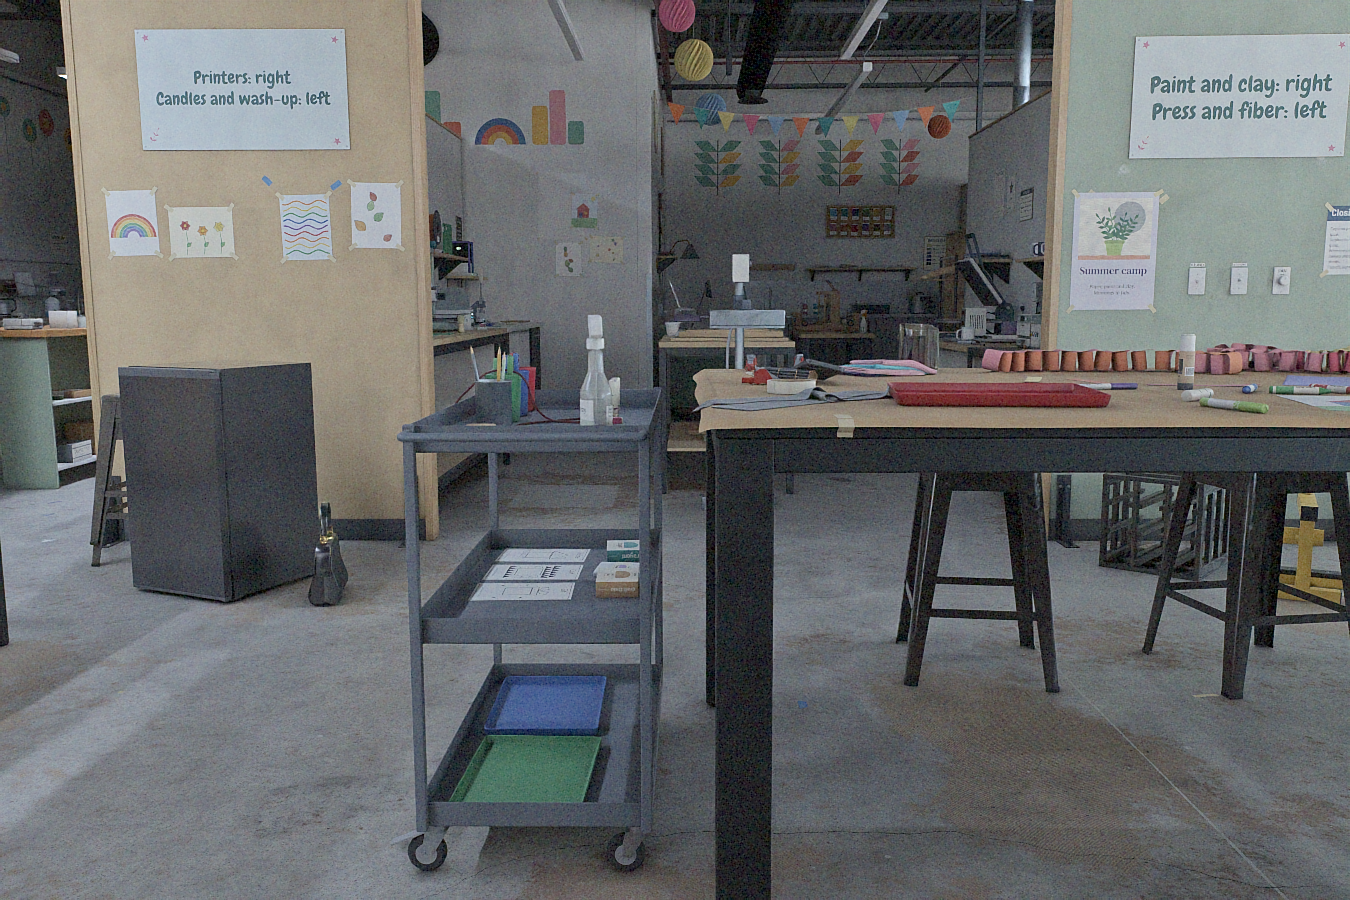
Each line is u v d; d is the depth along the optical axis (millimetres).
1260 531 3002
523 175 9199
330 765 2598
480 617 2191
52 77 11519
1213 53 4673
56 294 11284
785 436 1702
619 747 2437
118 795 2450
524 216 9245
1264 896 2022
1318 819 2319
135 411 4042
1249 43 4666
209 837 2255
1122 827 2283
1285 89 4688
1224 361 2605
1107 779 2509
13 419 6383
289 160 4805
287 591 4152
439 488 5274
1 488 6470
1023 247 7718
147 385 3998
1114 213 4773
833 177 13249
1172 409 1806
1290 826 2288
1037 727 2812
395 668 3278
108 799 2431
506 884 2067
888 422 1684
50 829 2296
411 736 2768
